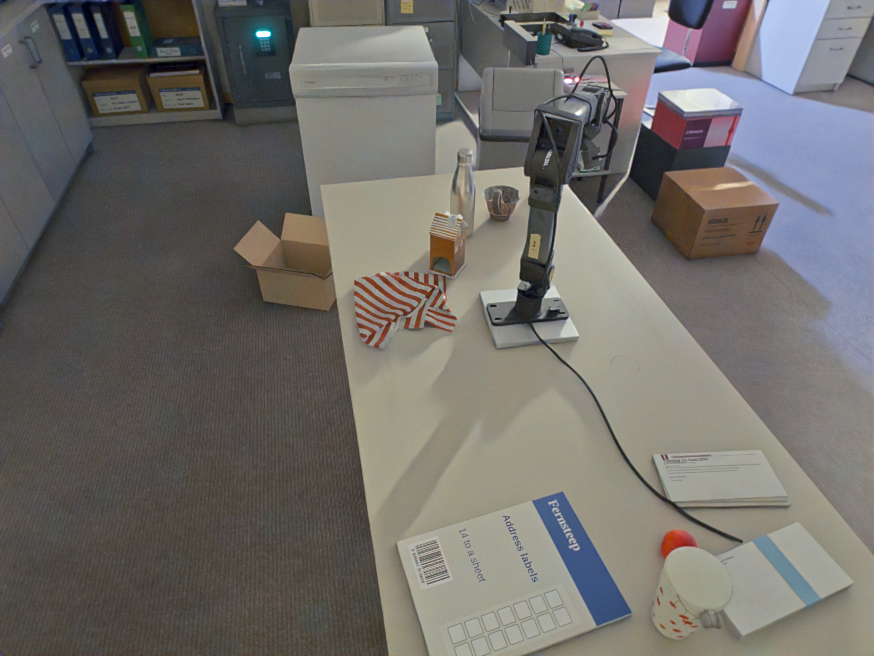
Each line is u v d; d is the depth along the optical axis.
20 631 1.527
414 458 1.076
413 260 1.567
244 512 1.801
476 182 1.917
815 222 3.207
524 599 0.870
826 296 2.694
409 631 0.845
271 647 1.508
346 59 2.465
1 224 2.479
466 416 1.155
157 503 1.820
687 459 1.070
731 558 0.916
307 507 1.818
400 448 1.093
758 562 0.912
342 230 1.677
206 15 4.038
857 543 0.961
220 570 1.660
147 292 2.633
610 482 1.043
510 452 1.090
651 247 2.987
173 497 1.837
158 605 1.584
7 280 2.467
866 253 2.978
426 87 2.473
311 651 1.502
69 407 2.111
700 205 2.748
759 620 0.844
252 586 1.627
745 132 4.157
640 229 3.120
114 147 3.793
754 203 2.770
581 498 1.017
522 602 0.867
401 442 1.103
